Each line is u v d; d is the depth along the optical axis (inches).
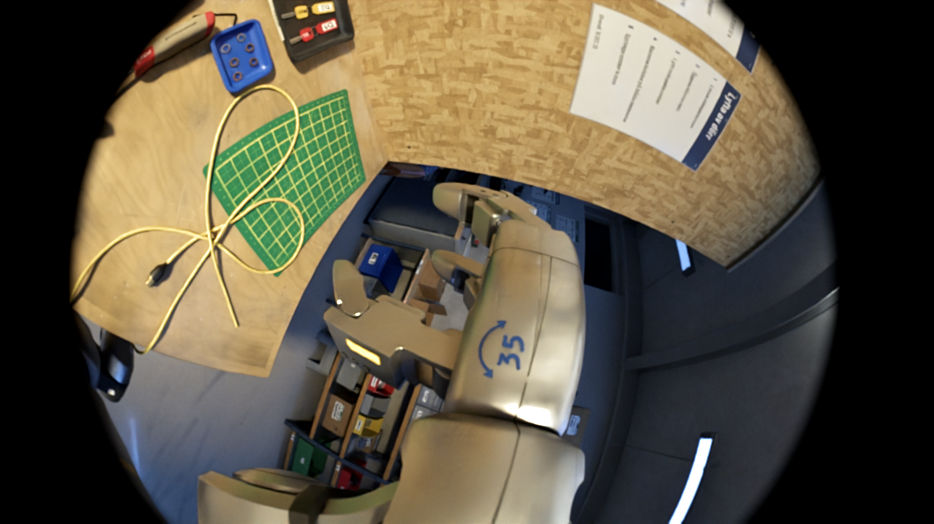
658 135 9.44
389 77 12.57
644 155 11.41
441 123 15.77
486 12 6.97
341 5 6.07
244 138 6.78
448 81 12.23
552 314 2.24
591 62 7.75
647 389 57.94
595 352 72.38
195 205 5.49
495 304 2.43
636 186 13.99
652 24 3.34
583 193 17.22
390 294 86.25
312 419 63.71
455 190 5.51
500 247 3.02
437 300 78.09
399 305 3.63
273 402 45.37
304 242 13.89
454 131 16.19
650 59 5.45
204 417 22.01
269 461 40.15
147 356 11.15
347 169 15.81
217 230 7.17
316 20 5.84
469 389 2.01
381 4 6.84
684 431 31.99
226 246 7.96
